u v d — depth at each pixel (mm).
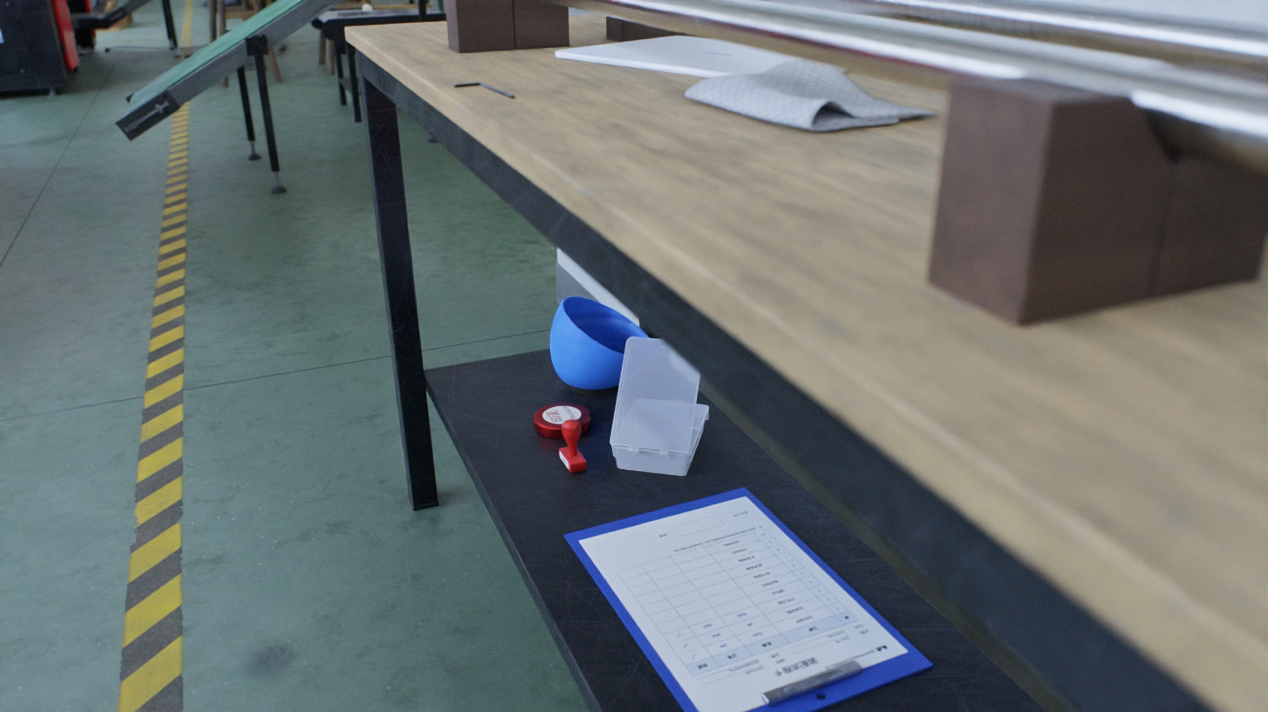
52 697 1160
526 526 1105
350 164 3695
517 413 1356
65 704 1150
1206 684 193
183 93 3119
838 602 972
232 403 1878
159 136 4249
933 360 303
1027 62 367
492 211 3081
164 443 1732
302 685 1183
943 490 264
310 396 1903
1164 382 288
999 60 379
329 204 3180
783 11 526
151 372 2007
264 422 1806
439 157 3782
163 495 1575
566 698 1162
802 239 416
